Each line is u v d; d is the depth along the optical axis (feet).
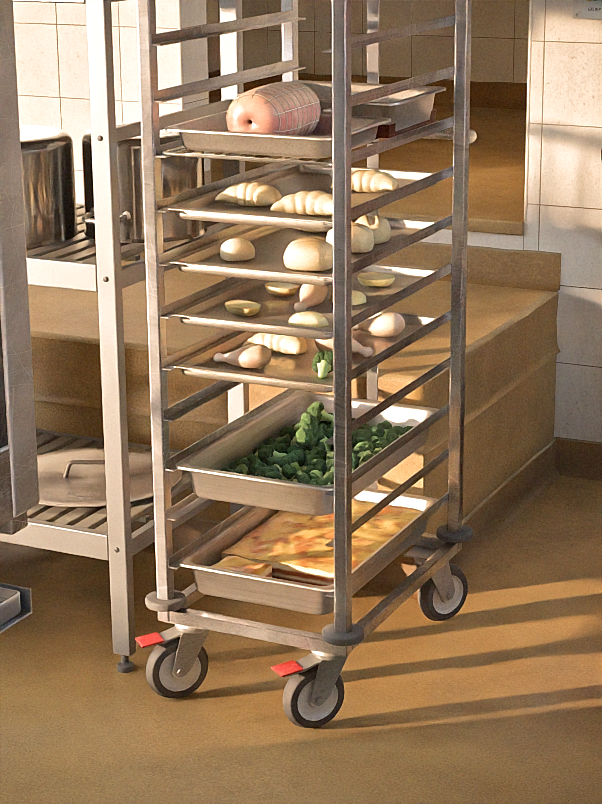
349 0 9.477
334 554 10.356
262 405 11.814
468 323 13.753
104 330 10.924
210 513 13.339
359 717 10.909
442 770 10.266
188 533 13.443
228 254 10.594
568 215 14.612
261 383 10.383
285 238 11.283
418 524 11.548
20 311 6.604
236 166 12.078
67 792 10.064
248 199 10.547
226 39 11.863
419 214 15.152
